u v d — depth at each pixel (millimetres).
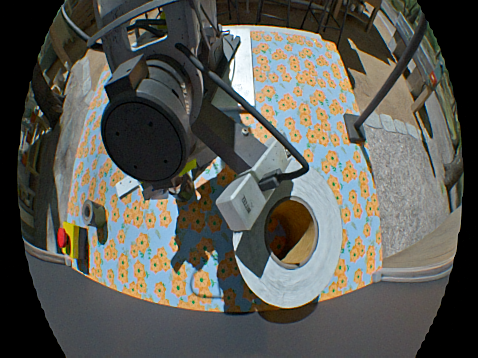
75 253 247
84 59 1756
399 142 1296
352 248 299
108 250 297
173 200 328
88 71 1629
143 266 293
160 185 118
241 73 390
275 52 432
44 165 1265
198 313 258
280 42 445
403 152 1267
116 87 64
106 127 76
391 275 233
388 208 1124
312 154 351
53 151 1313
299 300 159
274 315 249
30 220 885
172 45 97
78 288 186
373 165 1226
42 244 965
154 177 109
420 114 1446
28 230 755
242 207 117
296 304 158
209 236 311
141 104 72
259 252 174
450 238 324
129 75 63
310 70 416
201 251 303
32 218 968
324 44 453
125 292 275
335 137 363
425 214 1079
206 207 324
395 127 1341
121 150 89
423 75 1099
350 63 1547
